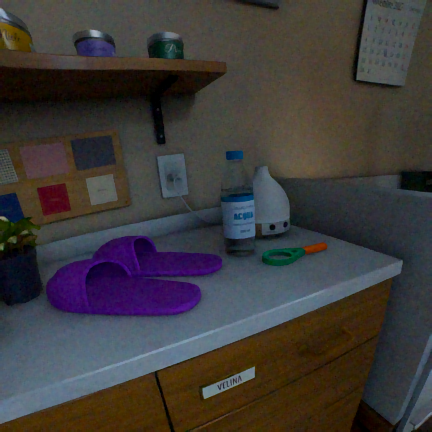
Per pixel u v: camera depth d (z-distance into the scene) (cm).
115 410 32.1
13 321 40.0
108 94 55.8
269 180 62.2
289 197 79.6
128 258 50.5
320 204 69.4
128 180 68.8
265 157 83.3
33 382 27.3
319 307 41.2
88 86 48.4
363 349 54.5
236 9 61.9
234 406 42.0
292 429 54.4
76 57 39.5
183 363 33.9
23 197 58.2
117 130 61.7
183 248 64.2
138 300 40.3
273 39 68.7
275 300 38.9
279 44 69.9
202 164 75.8
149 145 67.4
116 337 34.0
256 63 69.6
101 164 63.3
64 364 29.8
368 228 58.1
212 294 42.2
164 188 73.2
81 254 69.3
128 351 31.3
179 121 68.0
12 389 26.4
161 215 76.7
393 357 60.6
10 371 29.1
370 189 54.5
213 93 68.4
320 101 83.3
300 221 78.6
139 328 35.5
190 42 60.6
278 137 82.4
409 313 54.1
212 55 64.0
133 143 65.5
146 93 59.8
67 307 40.6
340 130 91.6
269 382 43.5
